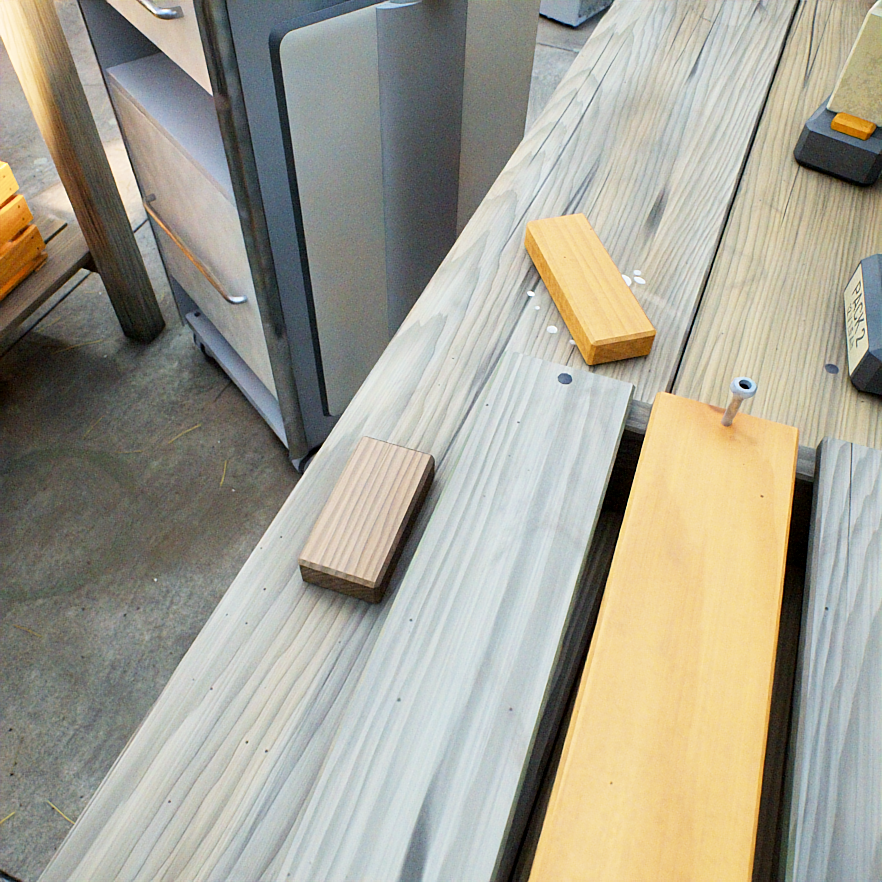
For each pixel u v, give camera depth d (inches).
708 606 10.57
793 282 18.85
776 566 10.96
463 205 41.54
